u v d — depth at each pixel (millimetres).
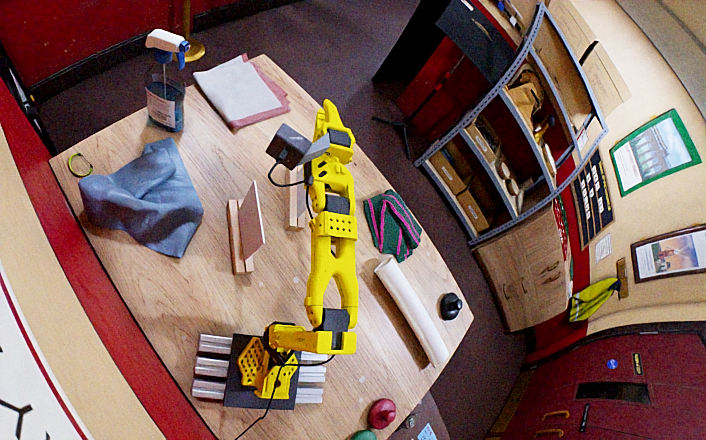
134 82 1916
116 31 1752
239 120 707
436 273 567
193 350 523
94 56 1813
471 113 1116
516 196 1063
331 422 458
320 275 300
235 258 559
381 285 563
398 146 1760
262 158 678
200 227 614
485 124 1206
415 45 1662
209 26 2146
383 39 2258
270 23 2216
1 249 159
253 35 2137
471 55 957
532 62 603
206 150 684
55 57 1648
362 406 466
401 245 576
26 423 79
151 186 622
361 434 426
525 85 672
